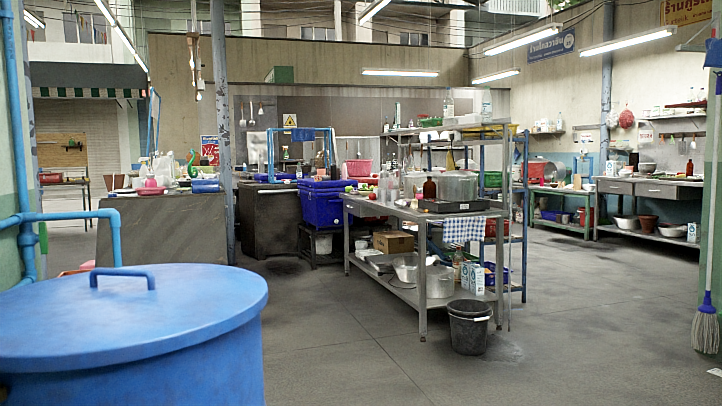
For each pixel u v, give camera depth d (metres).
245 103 7.266
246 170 7.287
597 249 5.631
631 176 5.763
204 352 0.870
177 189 3.511
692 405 2.244
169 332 0.815
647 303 3.691
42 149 7.763
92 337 0.787
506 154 3.079
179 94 8.361
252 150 7.297
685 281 4.257
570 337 3.067
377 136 7.971
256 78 8.731
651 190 5.187
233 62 8.586
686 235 5.316
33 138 1.609
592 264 4.929
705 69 5.310
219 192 3.350
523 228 3.706
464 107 8.418
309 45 8.970
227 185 5.111
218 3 4.923
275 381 2.560
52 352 0.744
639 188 5.371
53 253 6.030
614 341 2.991
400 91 8.030
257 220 5.338
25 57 1.578
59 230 7.873
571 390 2.404
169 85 8.300
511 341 3.023
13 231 1.392
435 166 8.344
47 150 7.786
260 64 8.731
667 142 5.785
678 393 2.355
